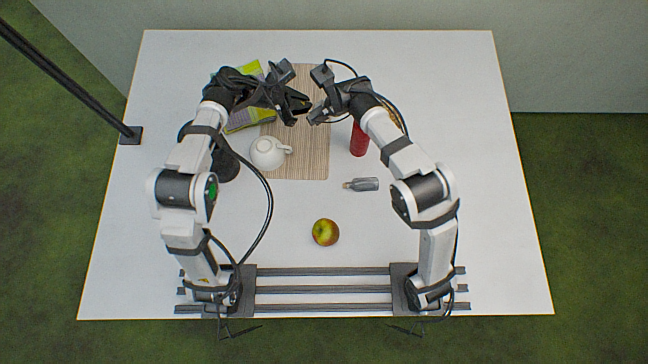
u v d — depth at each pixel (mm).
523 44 1352
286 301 841
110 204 922
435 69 1093
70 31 1284
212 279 631
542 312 840
